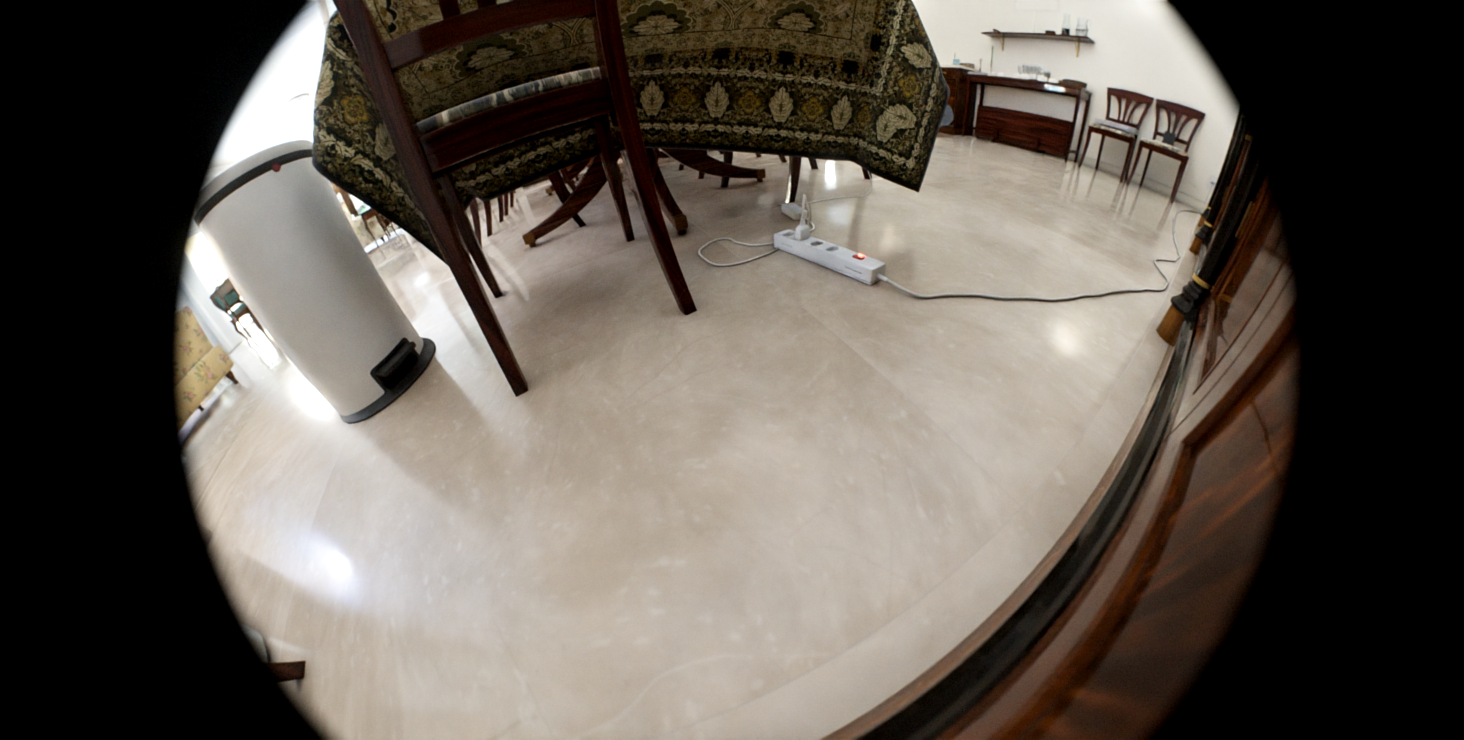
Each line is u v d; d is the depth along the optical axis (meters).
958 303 0.579
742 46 0.656
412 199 0.493
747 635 0.248
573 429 0.454
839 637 0.237
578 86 0.391
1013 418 0.375
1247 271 0.158
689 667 0.230
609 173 0.814
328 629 0.201
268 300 0.308
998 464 0.333
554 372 0.558
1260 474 0.050
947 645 0.211
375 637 0.213
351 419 0.512
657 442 0.425
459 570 0.295
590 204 1.582
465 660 0.218
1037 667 0.103
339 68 0.238
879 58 0.669
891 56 0.641
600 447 0.426
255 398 0.723
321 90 0.234
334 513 0.340
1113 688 0.054
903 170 0.816
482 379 0.570
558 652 0.237
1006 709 0.089
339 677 0.161
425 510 0.357
